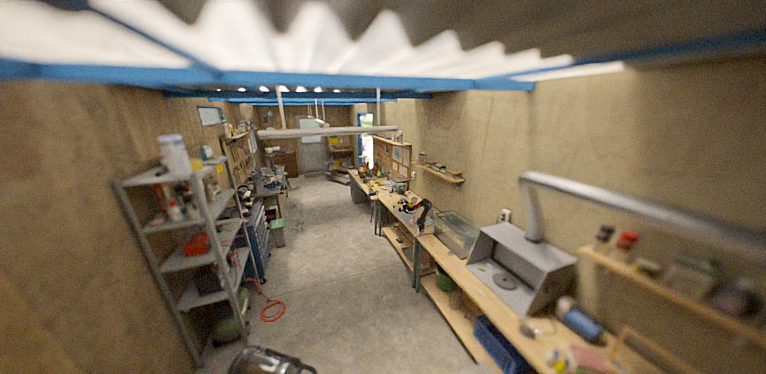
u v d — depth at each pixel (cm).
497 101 187.5
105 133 126.0
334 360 189.1
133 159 144.4
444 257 201.2
